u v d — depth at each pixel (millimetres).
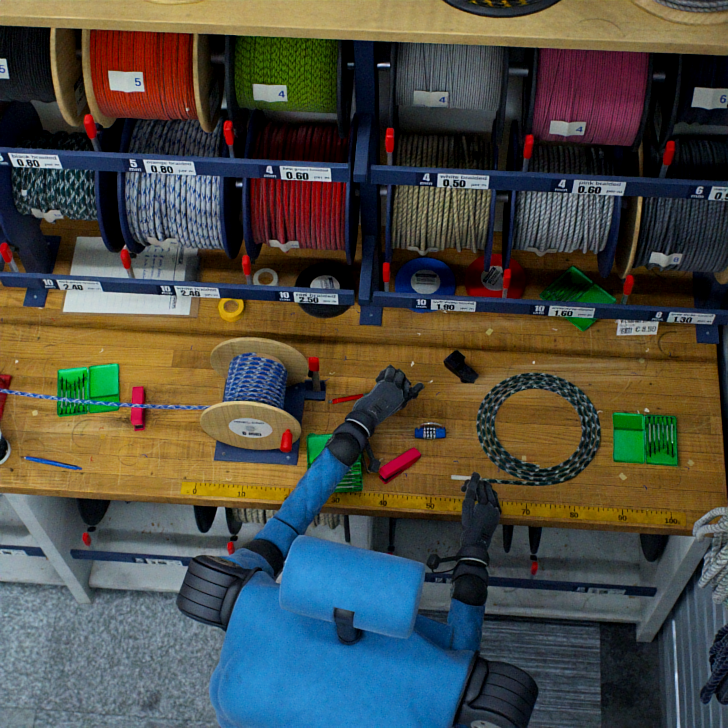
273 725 1905
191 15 1949
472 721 1928
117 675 3345
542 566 3381
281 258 2911
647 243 2422
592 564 3381
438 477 2628
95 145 2210
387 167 2193
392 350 2782
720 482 2608
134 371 2770
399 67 2148
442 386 2735
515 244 2490
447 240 2486
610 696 3289
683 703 3002
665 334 2788
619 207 2363
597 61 2076
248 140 2414
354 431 2529
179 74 2140
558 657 3343
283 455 2654
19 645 3391
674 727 3091
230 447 2666
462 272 2881
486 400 2709
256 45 2141
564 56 2086
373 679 1894
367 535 2837
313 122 2645
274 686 1897
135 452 2671
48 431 2701
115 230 2571
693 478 2614
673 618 3191
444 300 2510
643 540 3198
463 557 2402
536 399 2714
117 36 2127
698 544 2729
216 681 1961
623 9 1936
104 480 2641
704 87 2116
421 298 2511
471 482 2436
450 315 2824
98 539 3447
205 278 2888
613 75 2076
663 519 2569
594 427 2669
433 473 2632
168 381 2755
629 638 3365
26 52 2166
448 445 2664
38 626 3416
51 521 3019
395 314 2829
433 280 2841
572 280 2862
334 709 1877
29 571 3405
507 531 3075
